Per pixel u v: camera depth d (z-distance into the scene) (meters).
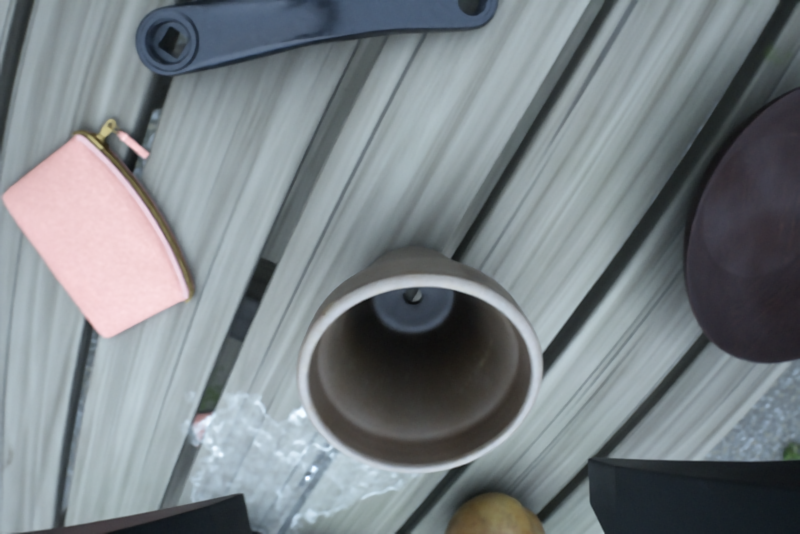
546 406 0.352
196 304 0.320
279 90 0.264
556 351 0.341
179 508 0.078
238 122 0.271
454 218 0.293
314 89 0.263
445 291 0.306
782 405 1.343
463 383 0.273
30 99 0.263
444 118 0.269
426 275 0.201
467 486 0.387
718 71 0.253
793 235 0.291
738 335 0.285
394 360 0.300
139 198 0.281
